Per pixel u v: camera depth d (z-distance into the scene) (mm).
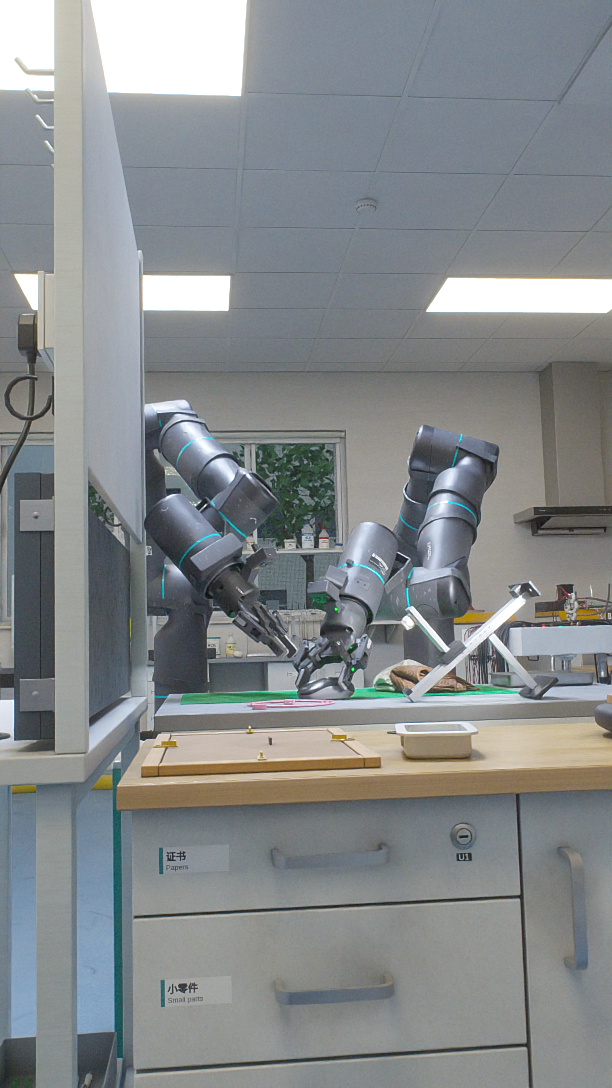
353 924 996
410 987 995
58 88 1029
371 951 995
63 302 1007
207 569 1719
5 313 6007
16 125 3832
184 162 4166
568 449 7347
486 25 3280
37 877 958
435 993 997
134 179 4307
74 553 983
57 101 1028
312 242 5049
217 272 5417
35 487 1016
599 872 1025
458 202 4625
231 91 3607
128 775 1019
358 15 3209
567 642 3884
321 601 1735
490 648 4023
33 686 994
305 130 3929
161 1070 970
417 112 3816
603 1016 1011
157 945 976
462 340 6816
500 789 989
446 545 1885
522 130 3975
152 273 5394
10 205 4530
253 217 4730
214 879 988
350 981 990
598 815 1031
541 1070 999
